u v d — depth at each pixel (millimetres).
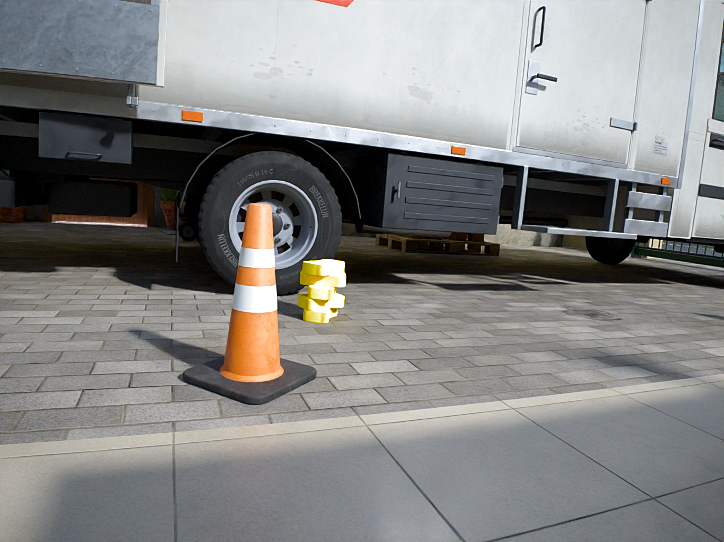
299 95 2183
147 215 5738
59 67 1694
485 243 5374
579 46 2715
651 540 719
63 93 1843
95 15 1698
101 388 1123
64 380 1147
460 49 2442
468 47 2457
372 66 2287
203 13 1982
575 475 902
